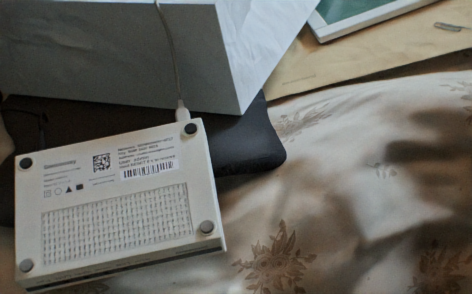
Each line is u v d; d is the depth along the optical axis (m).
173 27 0.699
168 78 0.745
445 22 0.855
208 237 0.605
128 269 0.622
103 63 0.772
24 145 0.774
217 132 0.727
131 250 0.607
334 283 0.643
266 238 0.641
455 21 0.852
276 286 0.635
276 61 0.804
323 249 0.639
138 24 0.716
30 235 0.626
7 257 0.700
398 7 0.879
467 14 0.857
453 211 0.708
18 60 0.829
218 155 0.695
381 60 0.829
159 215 0.622
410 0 0.884
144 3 0.695
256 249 0.639
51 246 0.618
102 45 0.755
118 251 0.608
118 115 0.791
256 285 0.630
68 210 0.637
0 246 0.713
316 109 0.776
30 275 0.605
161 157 0.654
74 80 0.808
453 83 0.730
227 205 0.686
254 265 0.634
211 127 0.735
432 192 0.698
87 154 0.665
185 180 0.638
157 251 0.605
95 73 0.786
